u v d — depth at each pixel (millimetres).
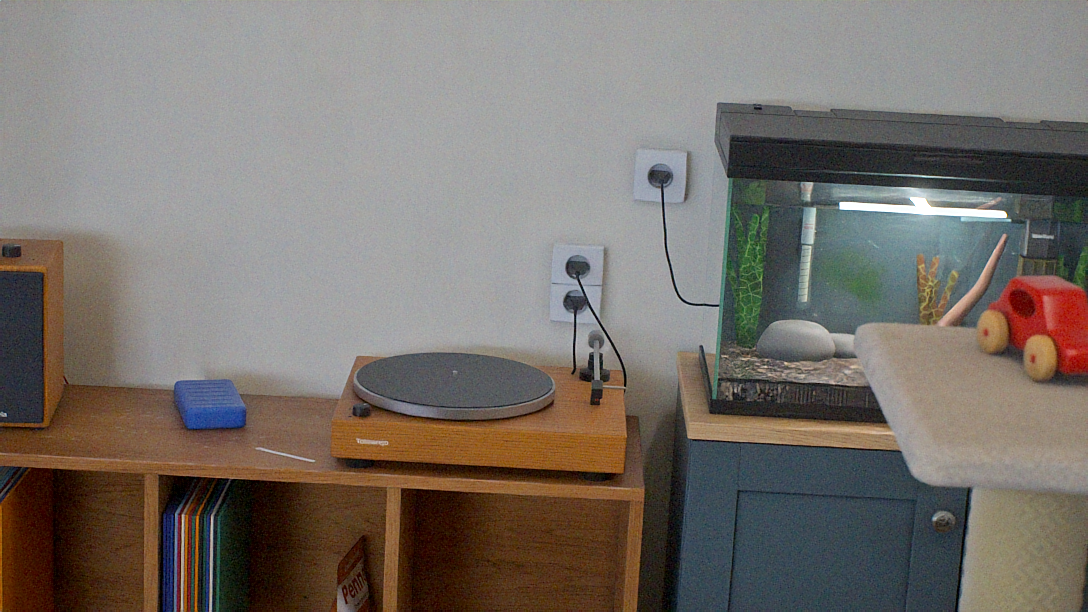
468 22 3313
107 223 3399
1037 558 1527
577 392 3246
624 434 3052
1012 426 1434
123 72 3341
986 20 3297
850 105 3332
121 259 3413
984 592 1550
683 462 3179
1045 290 1557
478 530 3449
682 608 3112
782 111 3224
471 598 3477
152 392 3389
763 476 3062
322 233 3397
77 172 3380
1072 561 1535
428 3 3307
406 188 3377
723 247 3032
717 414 3085
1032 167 2989
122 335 3443
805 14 3300
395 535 3087
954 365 1574
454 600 3479
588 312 3394
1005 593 1539
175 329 3439
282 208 3388
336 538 3457
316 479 3063
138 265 3415
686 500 3094
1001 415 1456
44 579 3398
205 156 3370
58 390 3272
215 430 3216
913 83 3322
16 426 3163
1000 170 2991
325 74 3336
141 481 3440
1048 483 1390
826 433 3039
